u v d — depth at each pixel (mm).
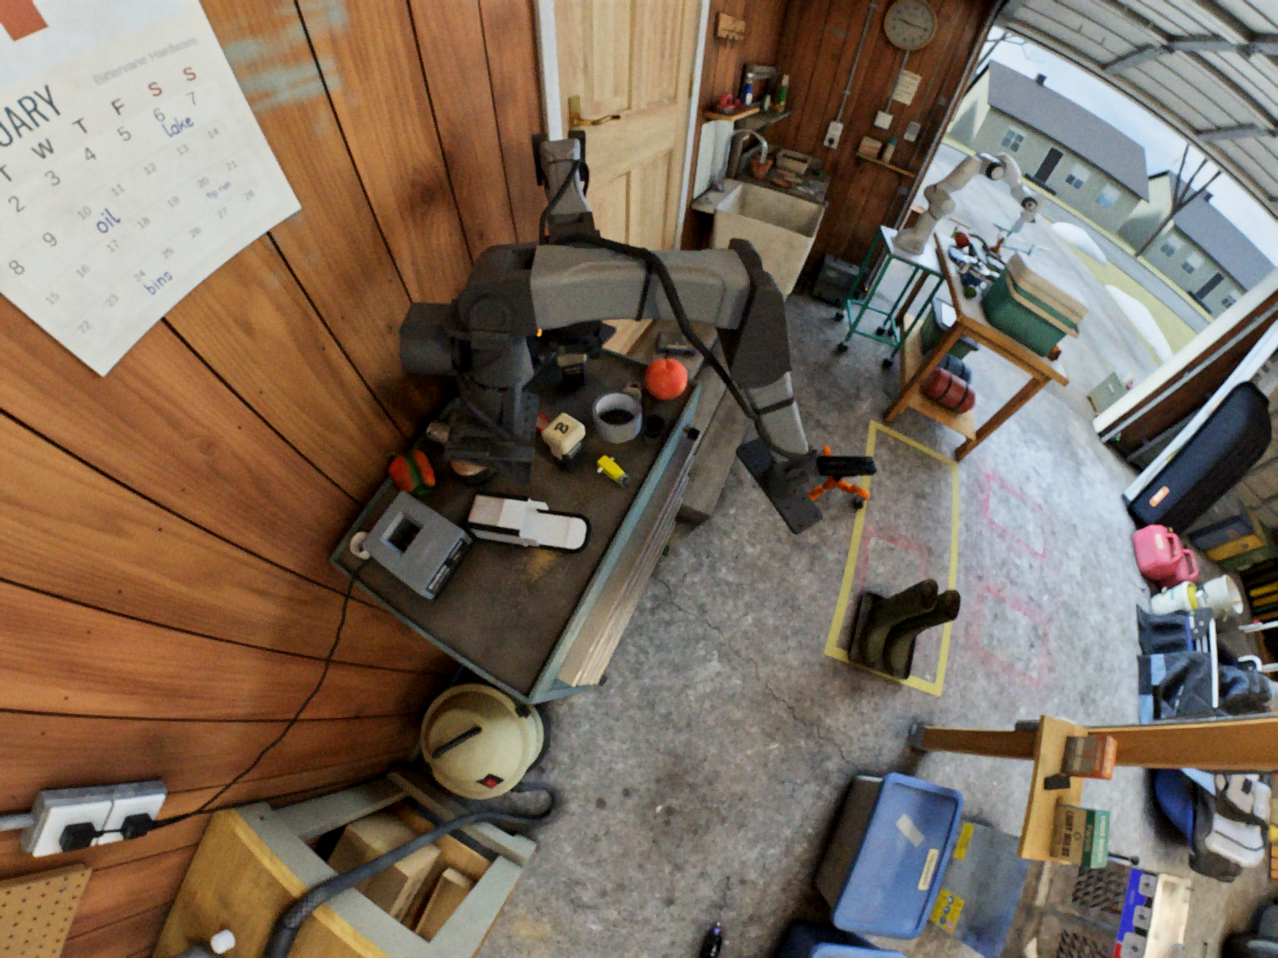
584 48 549
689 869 1032
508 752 891
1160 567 1486
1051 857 439
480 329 289
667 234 1481
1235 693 802
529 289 272
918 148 1644
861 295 2646
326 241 368
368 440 598
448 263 593
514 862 867
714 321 325
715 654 1441
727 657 1436
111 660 223
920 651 1445
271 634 487
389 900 607
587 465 696
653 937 891
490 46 386
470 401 362
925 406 1901
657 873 1022
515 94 490
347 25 216
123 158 121
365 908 401
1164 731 386
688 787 1190
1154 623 1391
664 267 272
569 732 1271
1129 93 700
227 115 179
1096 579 1616
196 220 210
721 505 1757
